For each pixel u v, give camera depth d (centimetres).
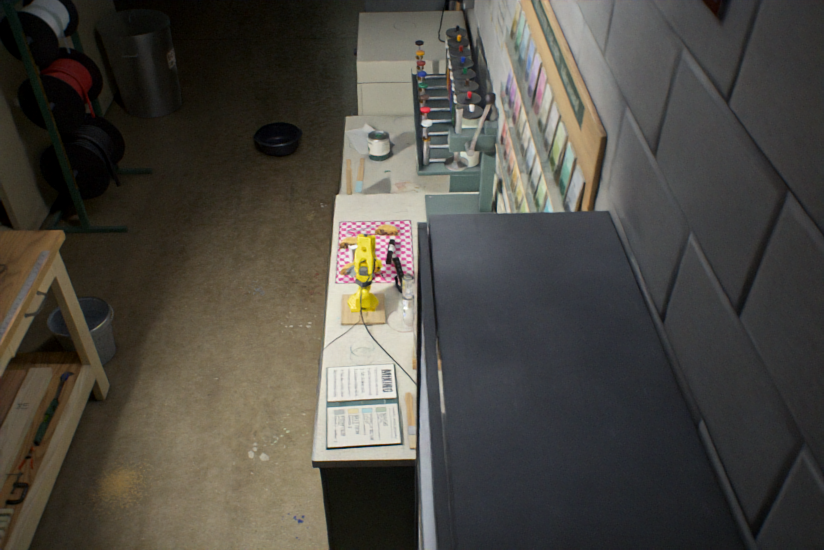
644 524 105.6
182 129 559.8
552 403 121.9
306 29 696.0
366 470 228.6
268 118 571.4
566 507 107.6
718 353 110.1
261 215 476.7
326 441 230.1
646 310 138.2
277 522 312.4
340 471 228.8
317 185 501.9
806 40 86.6
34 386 333.5
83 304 382.3
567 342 132.2
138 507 319.1
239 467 333.0
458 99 325.2
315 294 419.0
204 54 657.2
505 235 155.8
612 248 152.0
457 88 332.9
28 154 454.0
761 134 96.6
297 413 355.3
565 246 152.7
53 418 324.8
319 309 409.7
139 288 424.9
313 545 304.4
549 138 205.0
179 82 617.3
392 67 402.7
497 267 148.0
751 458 101.1
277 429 348.4
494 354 130.2
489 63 351.0
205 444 342.7
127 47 536.5
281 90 605.7
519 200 253.8
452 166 303.0
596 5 171.2
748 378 101.2
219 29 697.2
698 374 117.3
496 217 160.6
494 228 157.7
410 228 312.0
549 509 107.4
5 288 286.7
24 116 450.7
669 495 109.1
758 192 97.6
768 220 95.2
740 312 103.7
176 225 469.6
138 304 414.8
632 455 114.2
